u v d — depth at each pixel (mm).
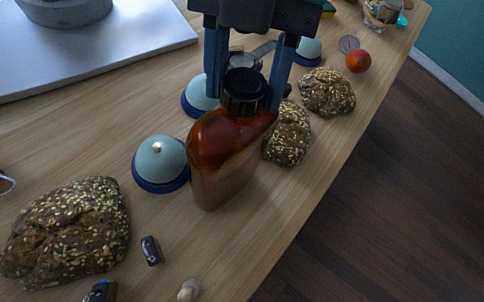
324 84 442
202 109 359
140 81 374
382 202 1346
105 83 351
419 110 1953
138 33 410
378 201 1342
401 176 1497
